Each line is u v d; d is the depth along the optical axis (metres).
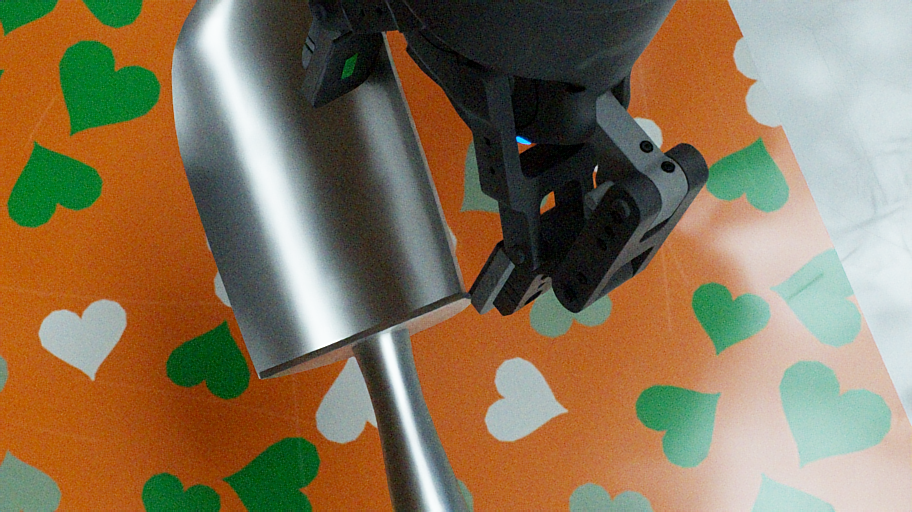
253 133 0.607
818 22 0.822
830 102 0.811
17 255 0.801
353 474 0.770
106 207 0.806
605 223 0.486
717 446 0.769
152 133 0.815
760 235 0.794
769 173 0.802
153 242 0.801
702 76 0.815
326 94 0.581
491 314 0.788
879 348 0.780
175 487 0.771
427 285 0.585
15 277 0.798
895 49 0.817
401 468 0.559
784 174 0.802
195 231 0.802
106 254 0.800
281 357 0.587
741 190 0.800
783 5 0.824
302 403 0.779
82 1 0.833
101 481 0.773
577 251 0.503
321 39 0.557
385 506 0.766
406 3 0.460
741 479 0.765
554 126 0.485
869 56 0.817
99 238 0.802
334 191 0.602
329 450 0.774
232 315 0.791
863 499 0.762
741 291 0.788
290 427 0.777
